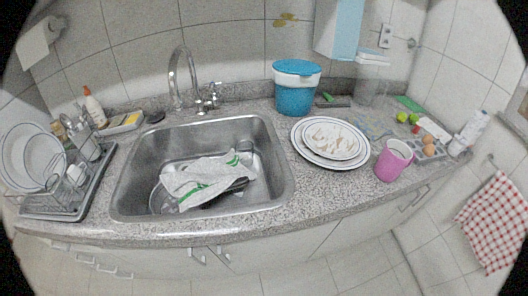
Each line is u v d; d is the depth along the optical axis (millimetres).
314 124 572
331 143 517
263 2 503
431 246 720
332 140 527
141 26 453
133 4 389
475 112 408
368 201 379
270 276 941
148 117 642
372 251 1010
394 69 777
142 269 577
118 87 572
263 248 520
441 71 598
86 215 315
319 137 538
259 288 883
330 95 739
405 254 931
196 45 562
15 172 206
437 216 708
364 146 495
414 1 509
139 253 422
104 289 704
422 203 789
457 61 490
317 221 378
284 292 862
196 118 641
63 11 273
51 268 632
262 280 921
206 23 517
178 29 504
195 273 680
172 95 350
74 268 730
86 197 352
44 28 222
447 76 571
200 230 330
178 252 439
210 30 537
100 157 476
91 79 503
